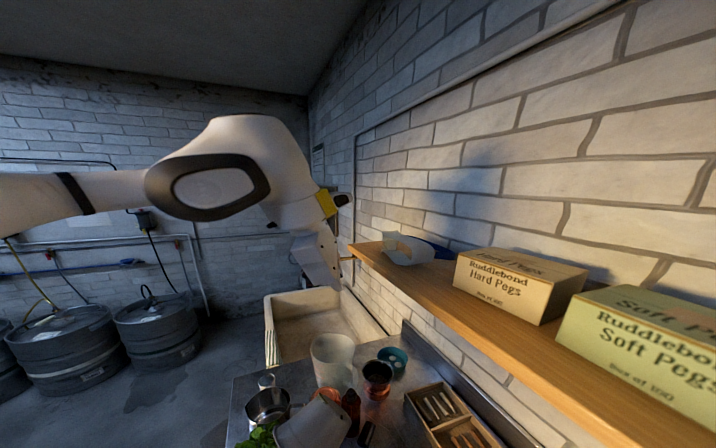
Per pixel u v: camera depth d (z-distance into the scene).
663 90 0.266
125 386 1.433
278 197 0.288
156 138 1.524
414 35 0.624
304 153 1.888
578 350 0.241
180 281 1.867
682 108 0.256
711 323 0.191
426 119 0.622
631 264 0.306
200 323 2.039
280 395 0.546
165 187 0.218
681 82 0.254
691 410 0.175
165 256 1.752
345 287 1.400
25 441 1.129
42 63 1.251
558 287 0.275
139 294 1.790
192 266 1.862
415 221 0.722
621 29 0.289
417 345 0.773
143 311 1.557
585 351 0.235
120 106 1.414
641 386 0.199
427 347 0.723
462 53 0.498
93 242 1.568
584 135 0.333
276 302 1.301
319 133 1.579
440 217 0.620
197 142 0.238
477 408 0.565
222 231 1.858
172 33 1.012
